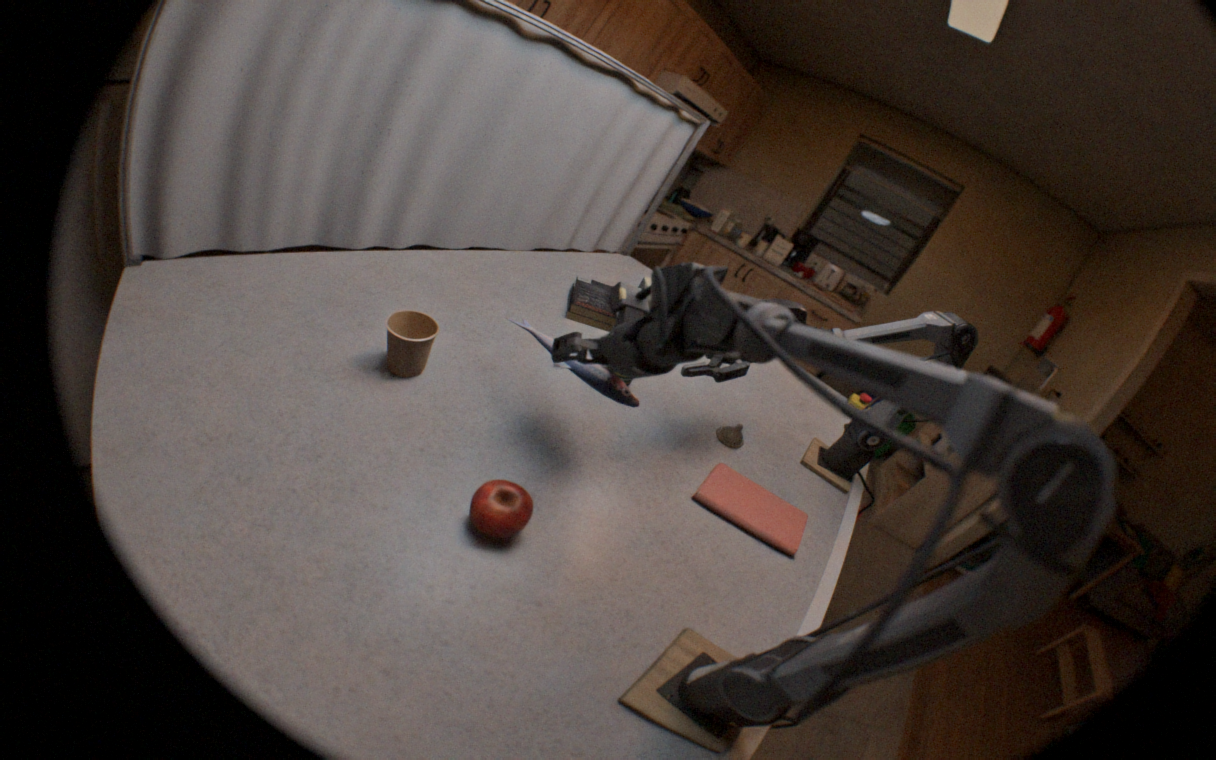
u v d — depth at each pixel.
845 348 0.234
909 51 1.512
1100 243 1.766
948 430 0.167
